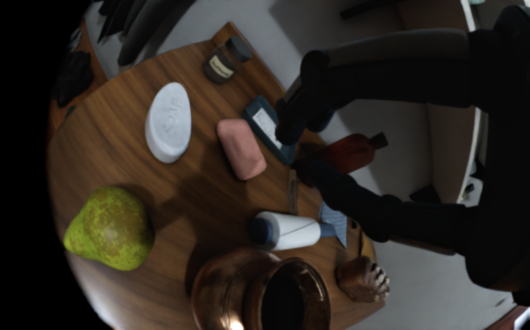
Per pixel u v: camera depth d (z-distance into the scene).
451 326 0.278
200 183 0.163
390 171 0.608
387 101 0.420
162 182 0.119
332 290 0.281
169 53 0.161
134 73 0.103
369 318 0.556
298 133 0.078
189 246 0.116
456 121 0.289
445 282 0.484
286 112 0.066
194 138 0.177
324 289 0.121
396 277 0.658
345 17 0.266
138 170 0.097
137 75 0.107
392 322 0.480
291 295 0.144
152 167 0.113
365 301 0.309
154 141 0.104
